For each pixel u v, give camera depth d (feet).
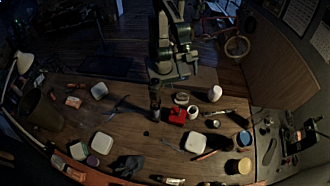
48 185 0.581
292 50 2.857
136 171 1.672
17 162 0.473
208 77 6.843
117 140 2.014
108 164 1.741
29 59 1.304
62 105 2.339
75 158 1.551
